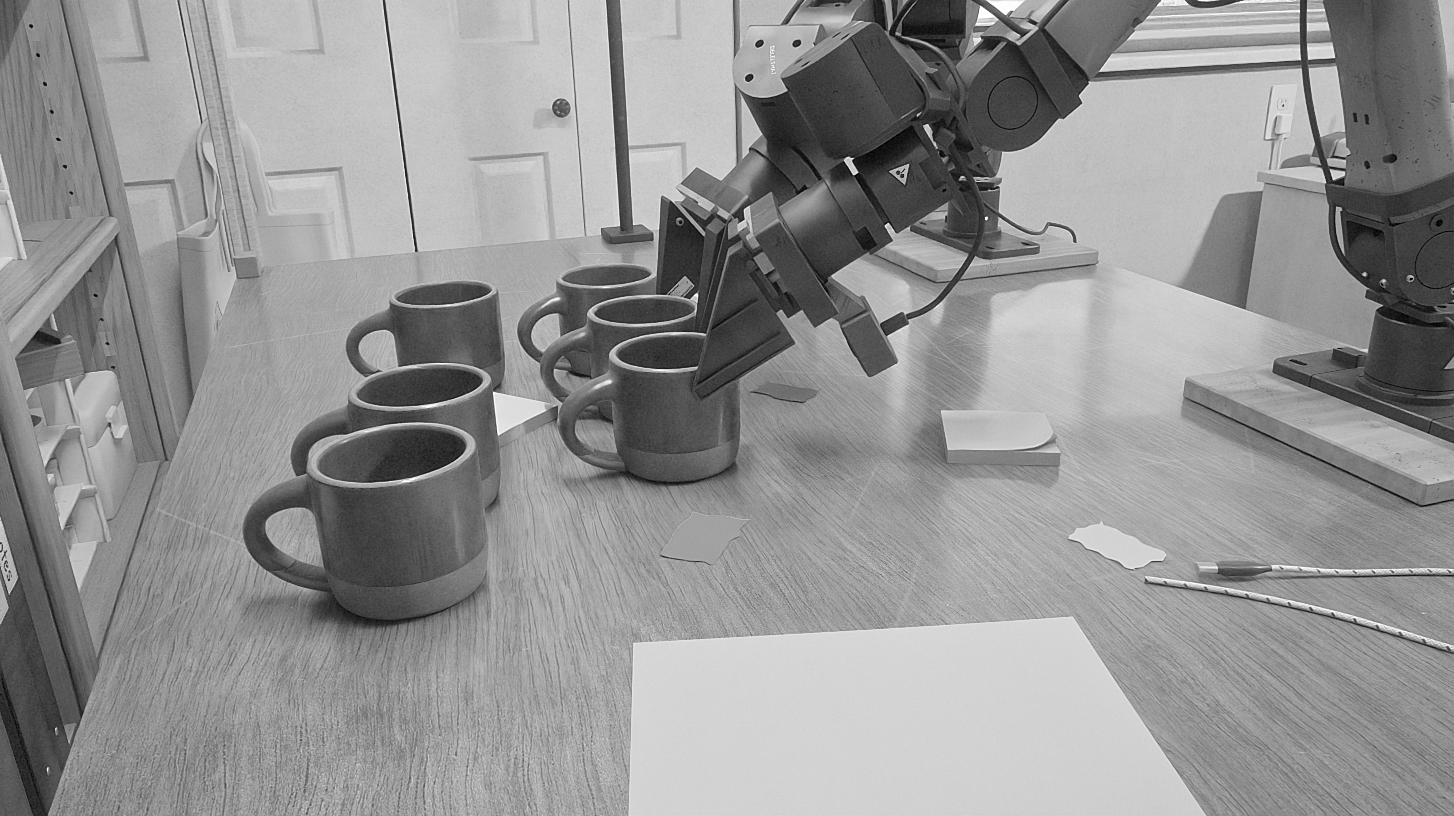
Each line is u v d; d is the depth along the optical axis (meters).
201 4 1.245
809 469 0.751
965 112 0.668
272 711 0.509
